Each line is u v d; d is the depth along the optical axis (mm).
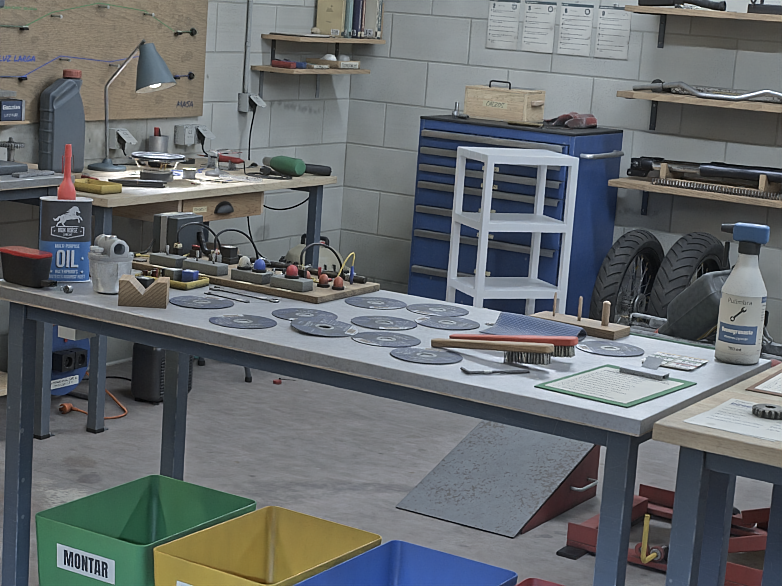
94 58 5847
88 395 5270
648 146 6598
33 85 5608
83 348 5631
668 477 5237
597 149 6425
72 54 5748
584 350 2912
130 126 6107
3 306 5684
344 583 3115
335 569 3082
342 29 6933
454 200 6129
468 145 6473
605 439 2539
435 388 2637
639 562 4348
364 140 7326
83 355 5571
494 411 2640
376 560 3209
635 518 4727
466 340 2823
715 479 2963
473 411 2661
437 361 2737
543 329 3018
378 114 7270
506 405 2570
